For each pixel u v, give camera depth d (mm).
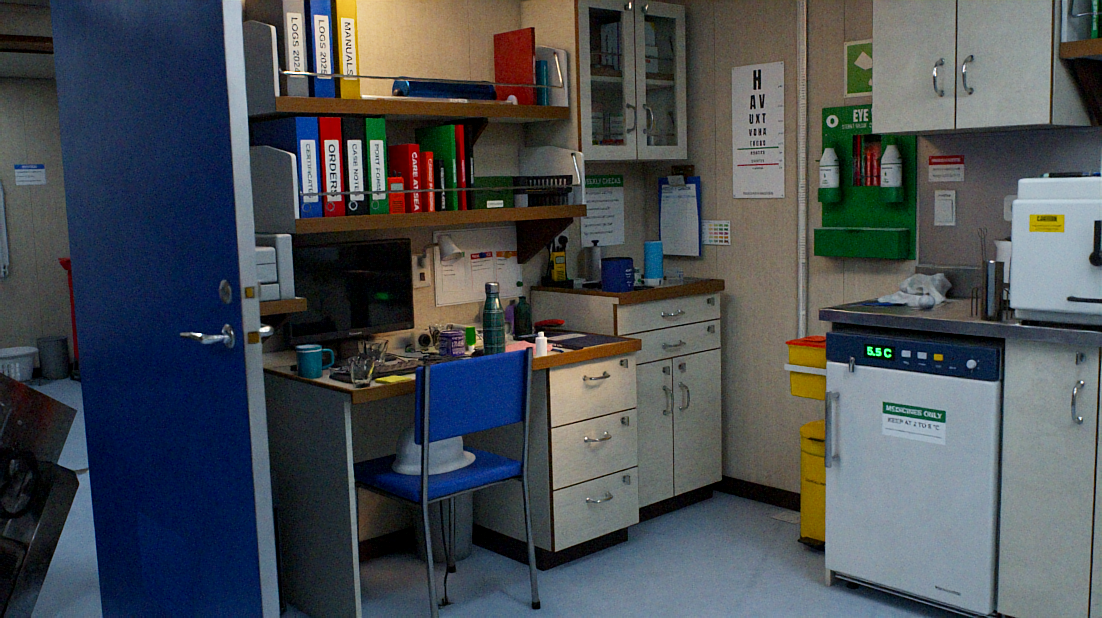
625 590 3343
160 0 2279
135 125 2461
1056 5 2876
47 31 4689
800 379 3355
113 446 2821
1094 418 2635
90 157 2720
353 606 2992
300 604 3246
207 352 2282
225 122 2097
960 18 3062
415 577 3506
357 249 3382
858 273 3772
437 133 3463
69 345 7744
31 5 4630
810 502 3655
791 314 4011
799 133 3881
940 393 2923
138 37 2394
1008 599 2856
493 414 3085
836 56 3746
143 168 2451
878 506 3111
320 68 3131
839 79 3746
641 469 3909
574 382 3480
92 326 2847
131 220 2543
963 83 3034
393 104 3294
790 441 4076
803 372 3343
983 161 3378
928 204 3537
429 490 2967
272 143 3139
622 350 3586
